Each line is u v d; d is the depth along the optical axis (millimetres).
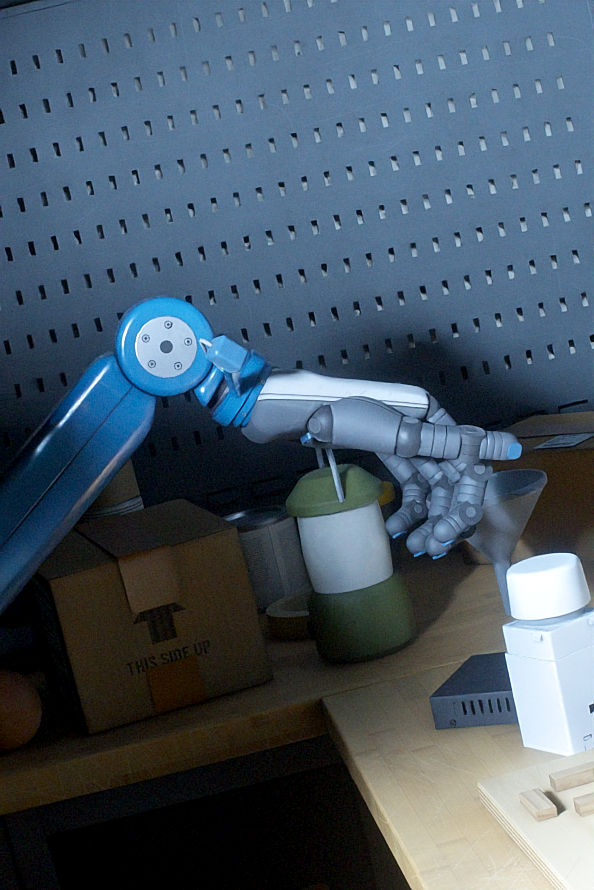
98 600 1757
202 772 1738
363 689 1723
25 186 2159
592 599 1837
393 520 1641
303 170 2196
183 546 1775
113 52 2152
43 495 1553
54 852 1732
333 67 2185
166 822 1741
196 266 2196
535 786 1336
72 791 1713
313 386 1571
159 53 2158
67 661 1761
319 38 2257
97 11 2143
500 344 2252
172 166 2177
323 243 2210
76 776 1711
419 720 1600
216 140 2179
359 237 2214
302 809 1755
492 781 1366
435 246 2307
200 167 2181
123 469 2119
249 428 1589
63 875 1736
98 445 1555
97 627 1759
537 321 2253
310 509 1791
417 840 1338
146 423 1559
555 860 1200
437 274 2231
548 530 1995
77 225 2173
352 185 2205
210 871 1752
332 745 1750
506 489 1877
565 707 1422
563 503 1973
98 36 2147
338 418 1562
